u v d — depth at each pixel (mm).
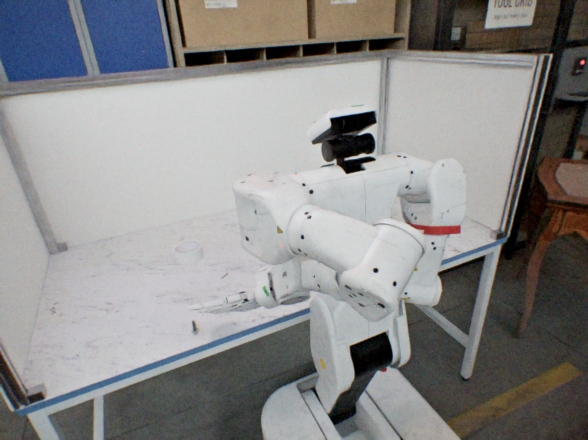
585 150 3675
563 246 2670
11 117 1240
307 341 1987
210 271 1276
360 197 800
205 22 1461
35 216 1358
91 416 1657
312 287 756
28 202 1329
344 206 790
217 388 1753
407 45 1825
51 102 1270
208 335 1006
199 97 1463
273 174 717
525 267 2283
